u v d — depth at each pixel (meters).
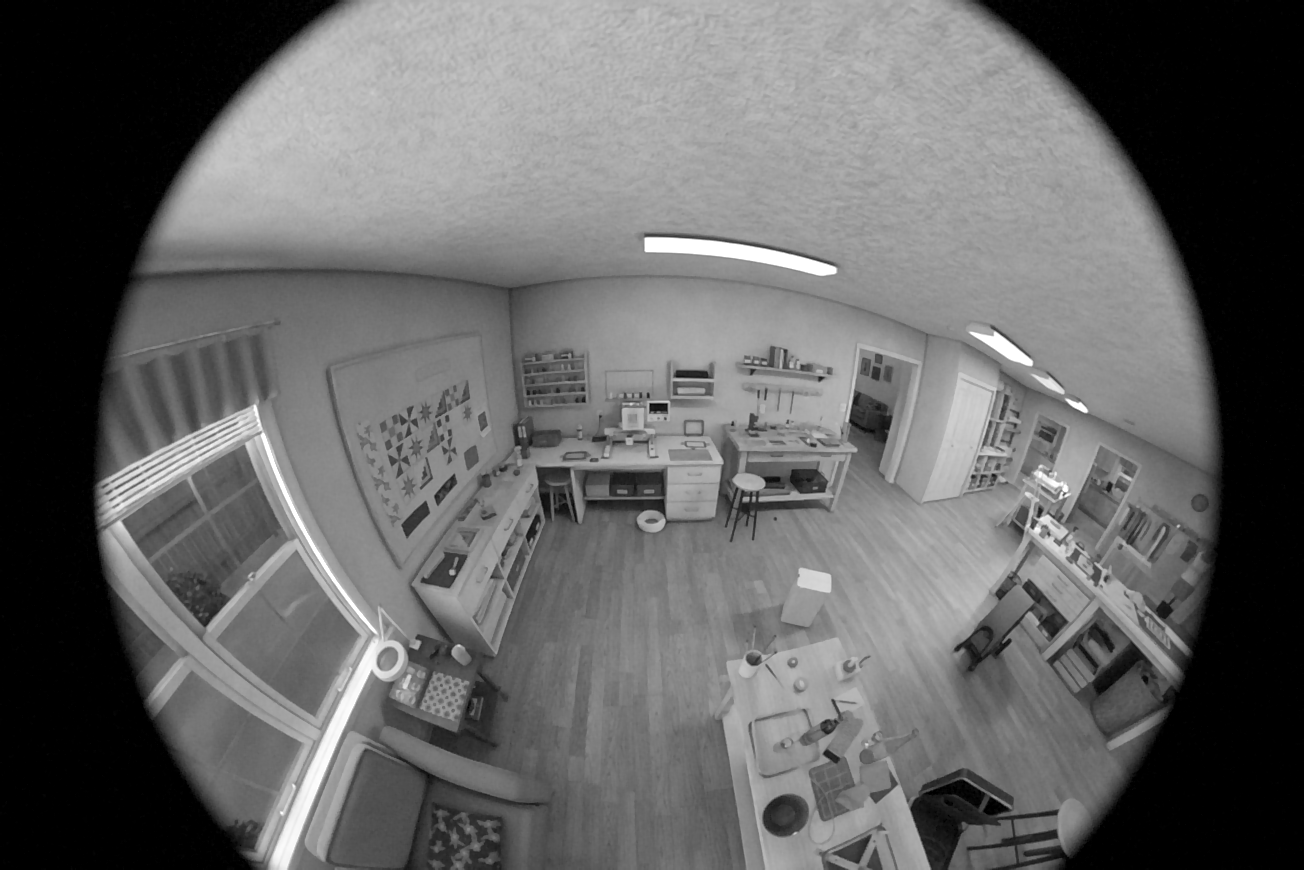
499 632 1.777
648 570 2.606
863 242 0.876
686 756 1.153
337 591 0.751
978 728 0.655
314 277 0.462
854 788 0.460
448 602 1.343
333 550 0.746
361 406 0.941
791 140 0.356
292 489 0.536
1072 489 1.911
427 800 0.448
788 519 3.264
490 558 1.760
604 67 0.172
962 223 0.353
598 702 1.477
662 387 3.226
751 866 0.430
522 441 3.096
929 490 3.314
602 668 1.716
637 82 0.219
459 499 2.006
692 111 0.310
